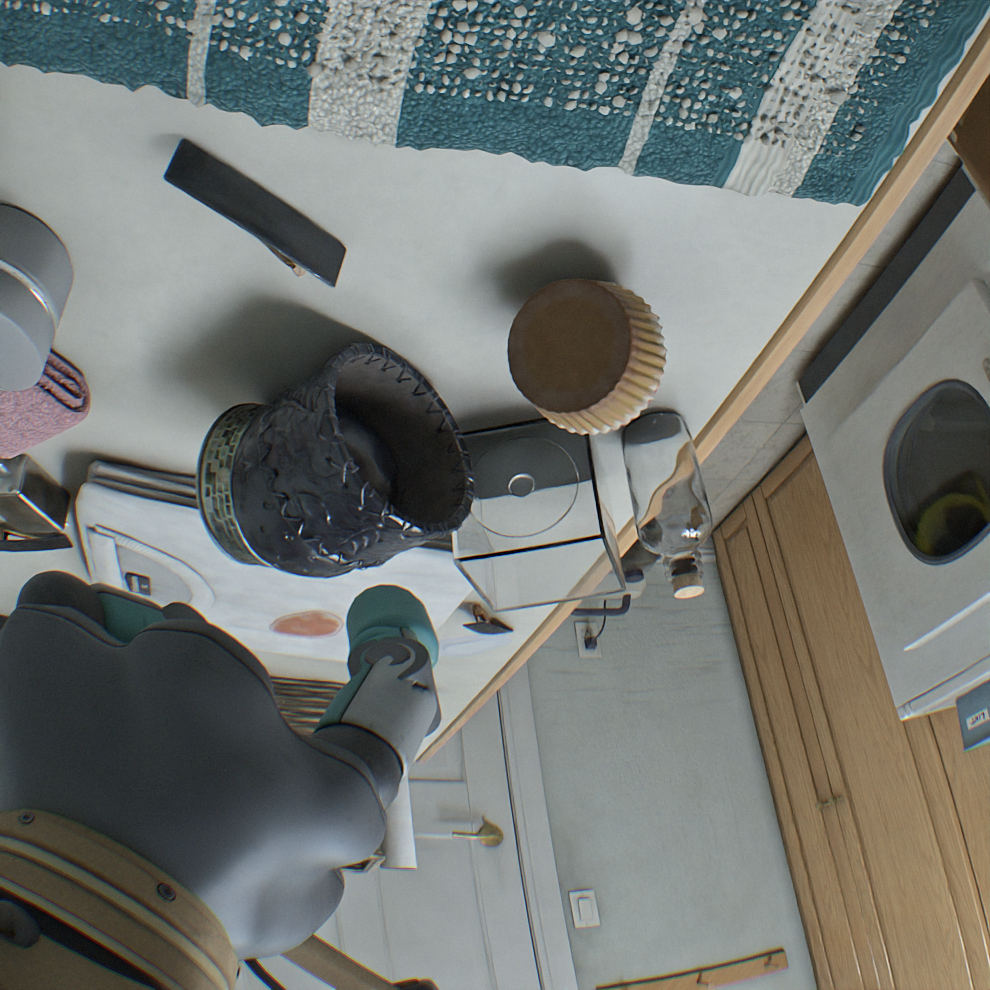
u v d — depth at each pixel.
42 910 0.069
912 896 1.344
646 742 2.029
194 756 0.119
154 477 0.426
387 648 0.199
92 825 0.096
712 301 0.395
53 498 0.421
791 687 2.044
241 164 0.302
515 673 2.065
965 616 1.332
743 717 2.178
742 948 1.552
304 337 0.370
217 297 0.345
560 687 2.089
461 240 0.345
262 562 0.344
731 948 1.548
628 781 1.916
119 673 0.130
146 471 0.425
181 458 0.425
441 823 1.657
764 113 0.321
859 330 1.865
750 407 2.150
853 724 1.764
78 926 0.067
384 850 0.717
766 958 1.522
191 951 0.082
